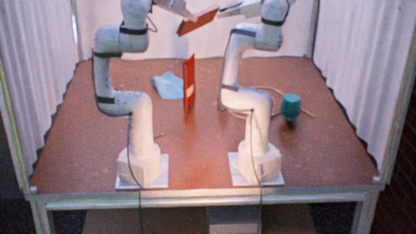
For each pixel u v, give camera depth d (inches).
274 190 61.38
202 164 65.35
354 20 73.70
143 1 53.38
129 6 52.63
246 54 95.98
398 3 57.94
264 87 84.66
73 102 79.94
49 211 63.20
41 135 68.01
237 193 61.31
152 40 93.93
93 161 65.77
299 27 94.28
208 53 95.91
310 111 77.91
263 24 58.35
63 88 82.55
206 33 93.61
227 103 59.44
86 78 87.68
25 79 62.89
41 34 70.32
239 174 62.93
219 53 96.59
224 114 76.90
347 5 76.98
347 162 65.97
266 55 96.60
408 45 55.31
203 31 93.29
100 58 55.21
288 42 96.13
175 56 95.66
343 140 70.67
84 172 63.65
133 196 60.67
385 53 63.24
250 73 89.96
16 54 58.44
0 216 109.21
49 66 75.37
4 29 55.67
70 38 87.84
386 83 62.04
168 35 93.74
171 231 92.24
